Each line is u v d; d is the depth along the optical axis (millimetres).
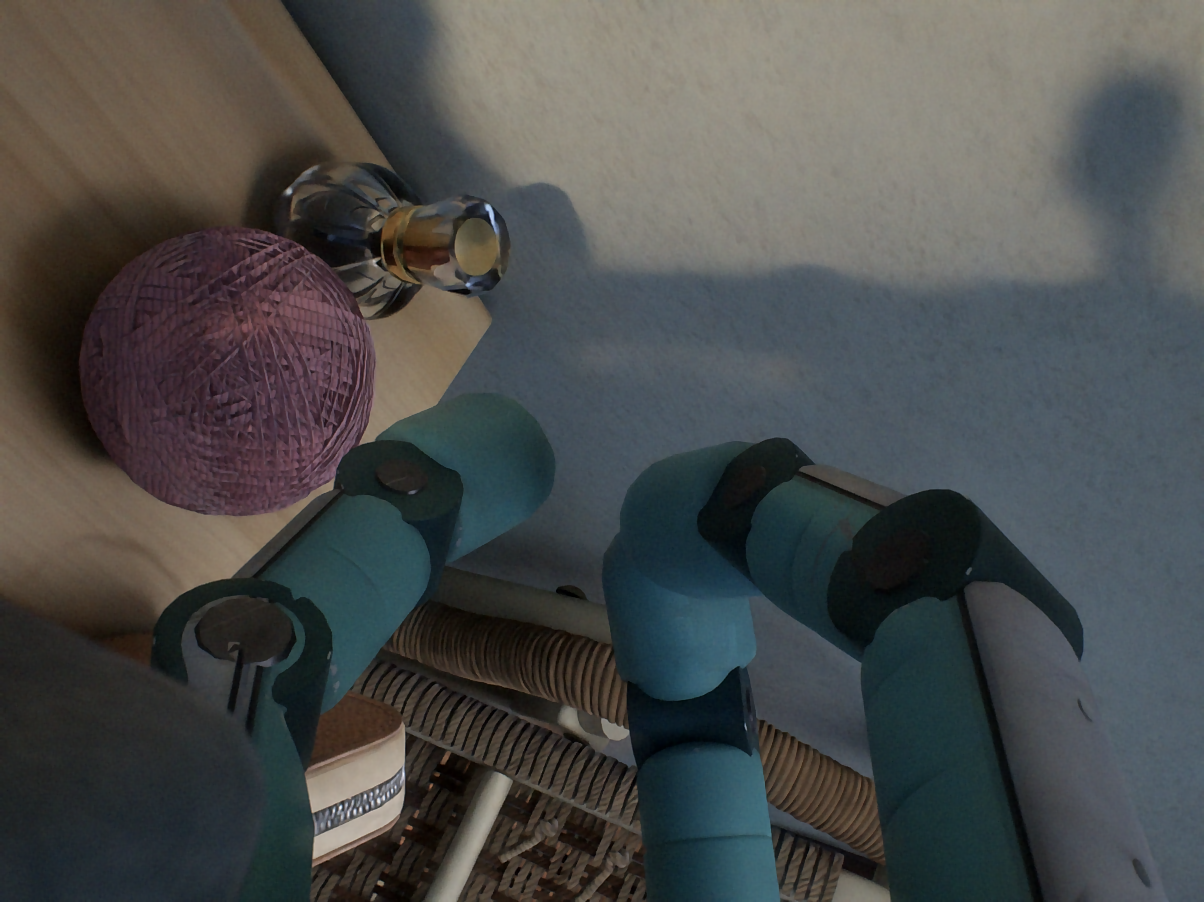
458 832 504
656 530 154
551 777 509
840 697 556
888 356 328
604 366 404
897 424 353
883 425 357
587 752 515
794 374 356
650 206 322
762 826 156
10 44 257
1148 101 227
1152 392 292
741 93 273
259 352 249
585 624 546
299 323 257
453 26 299
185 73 294
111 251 283
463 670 526
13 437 269
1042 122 242
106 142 279
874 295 310
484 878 512
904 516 114
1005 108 243
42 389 274
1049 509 353
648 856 157
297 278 263
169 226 295
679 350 374
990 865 81
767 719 631
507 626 514
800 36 252
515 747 520
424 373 378
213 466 255
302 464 266
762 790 159
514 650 499
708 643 160
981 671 94
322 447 267
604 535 526
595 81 292
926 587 105
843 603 113
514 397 455
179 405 247
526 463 163
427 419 158
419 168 358
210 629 117
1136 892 80
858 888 476
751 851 153
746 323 346
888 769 95
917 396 337
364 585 133
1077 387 303
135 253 289
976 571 103
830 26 246
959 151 258
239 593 124
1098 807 84
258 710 112
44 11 263
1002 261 279
